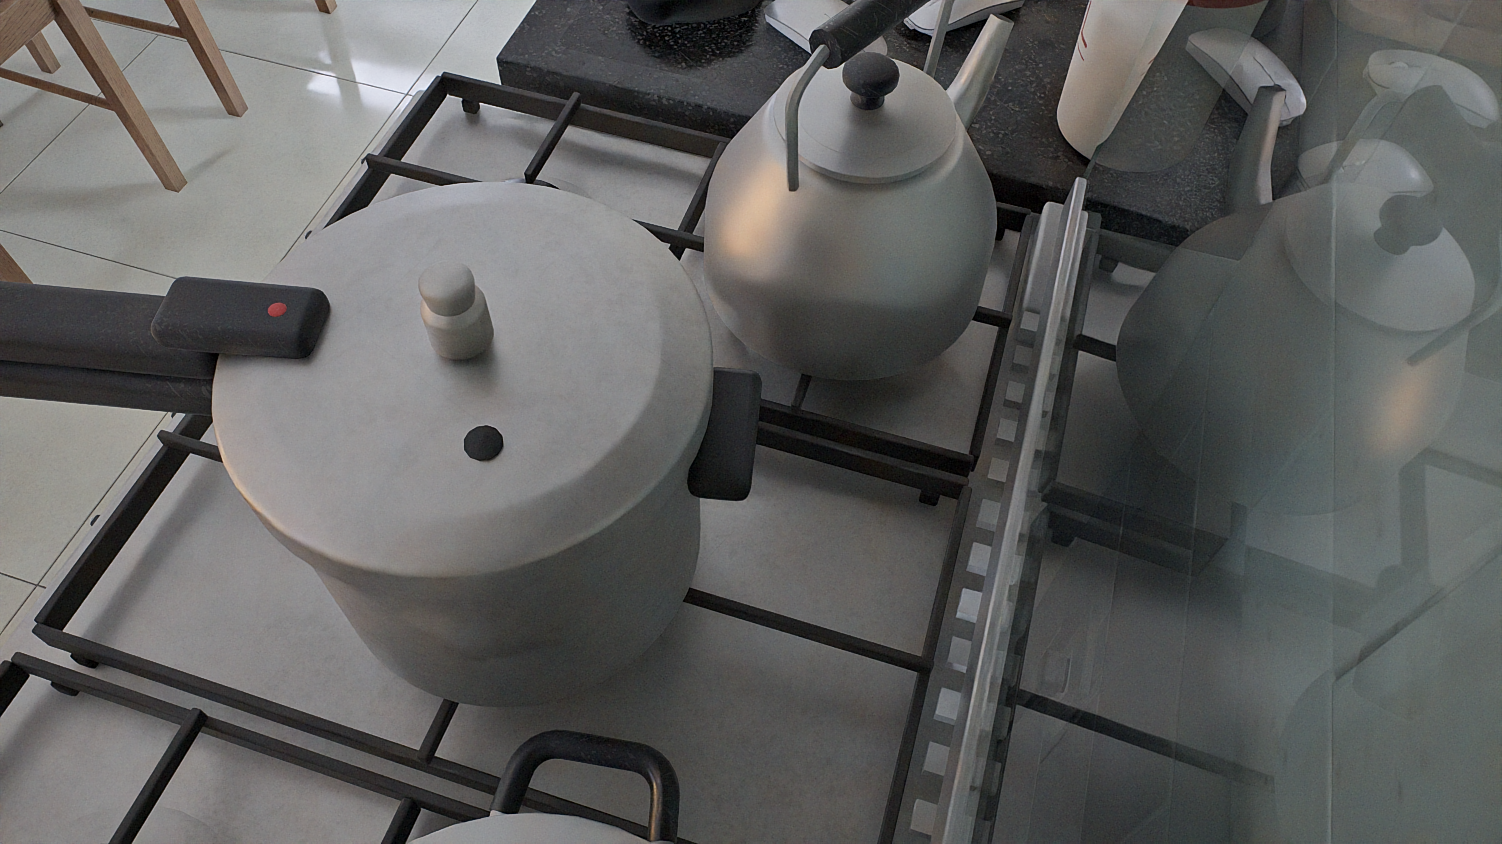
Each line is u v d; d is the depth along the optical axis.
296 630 0.629
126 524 0.639
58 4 1.699
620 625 0.526
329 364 0.459
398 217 0.510
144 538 0.659
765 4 0.925
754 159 0.634
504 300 0.481
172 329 0.455
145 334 0.469
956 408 0.732
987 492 0.696
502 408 0.449
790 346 0.669
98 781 0.579
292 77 2.212
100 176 2.039
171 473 0.666
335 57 2.251
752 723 0.607
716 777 0.590
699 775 0.590
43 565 1.592
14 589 1.570
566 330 0.473
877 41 0.875
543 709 0.607
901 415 0.727
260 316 0.459
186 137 2.105
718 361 0.748
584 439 0.443
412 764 0.566
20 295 0.479
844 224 0.610
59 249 1.935
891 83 0.596
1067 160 0.828
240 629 0.629
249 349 0.458
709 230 0.674
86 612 0.632
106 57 1.803
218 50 2.046
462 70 2.241
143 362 0.473
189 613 0.633
